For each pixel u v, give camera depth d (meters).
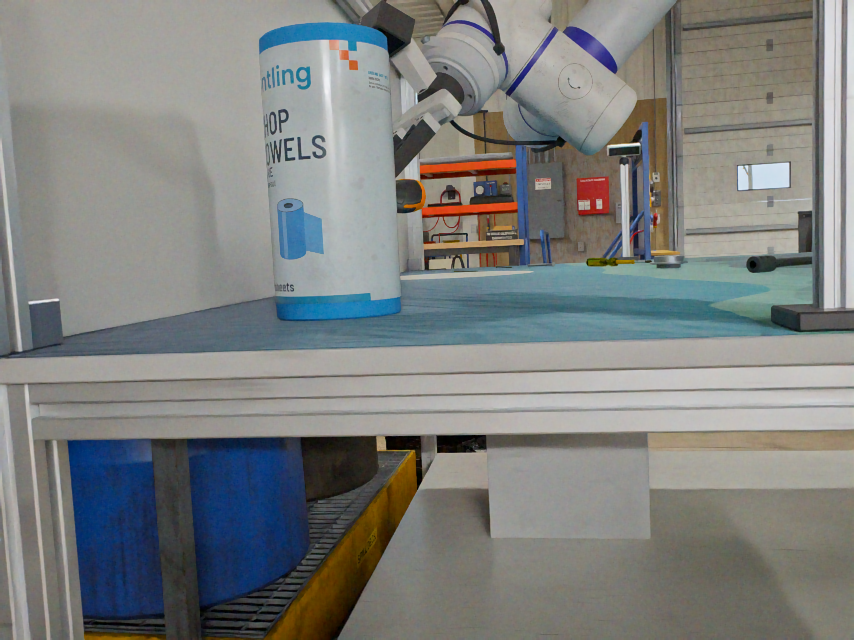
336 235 0.724
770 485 1.992
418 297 1.022
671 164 10.058
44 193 0.675
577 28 1.132
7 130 0.572
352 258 0.729
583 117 0.991
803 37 9.594
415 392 0.520
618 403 0.511
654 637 1.262
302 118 0.716
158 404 0.559
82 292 0.723
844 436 3.340
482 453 2.428
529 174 10.246
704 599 1.386
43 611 0.578
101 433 0.557
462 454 2.428
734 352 0.478
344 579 1.829
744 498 1.903
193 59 0.969
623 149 2.247
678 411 0.496
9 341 0.578
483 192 10.314
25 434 0.566
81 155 0.730
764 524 1.729
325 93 0.712
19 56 0.650
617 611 1.356
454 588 1.477
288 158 0.726
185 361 0.532
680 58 9.862
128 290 0.801
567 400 0.515
